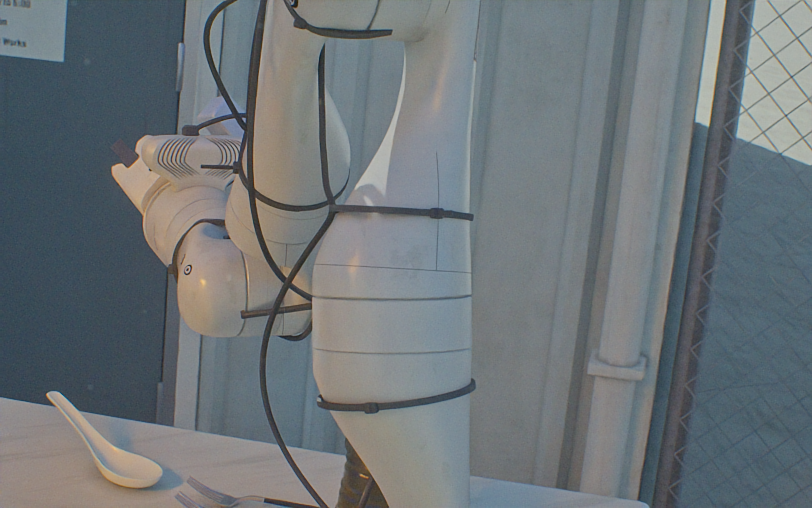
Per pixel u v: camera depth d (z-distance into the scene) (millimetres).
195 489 1768
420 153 957
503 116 3389
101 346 3659
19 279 3656
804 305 5797
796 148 8609
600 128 3332
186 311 1177
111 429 1946
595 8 3291
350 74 3399
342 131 1075
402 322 941
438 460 955
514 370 3522
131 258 3593
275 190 1078
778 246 6572
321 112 1010
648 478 4167
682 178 3321
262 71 1028
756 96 10112
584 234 3393
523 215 3434
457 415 962
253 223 1041
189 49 3446
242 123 1111
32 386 3717
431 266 946
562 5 3310
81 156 3555
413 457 955
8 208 3618
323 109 1010
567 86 3350
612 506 1867
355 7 937
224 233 1248
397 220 945
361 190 971
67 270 3628
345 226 961
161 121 3502
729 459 4337
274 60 1002
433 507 965
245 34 3433
